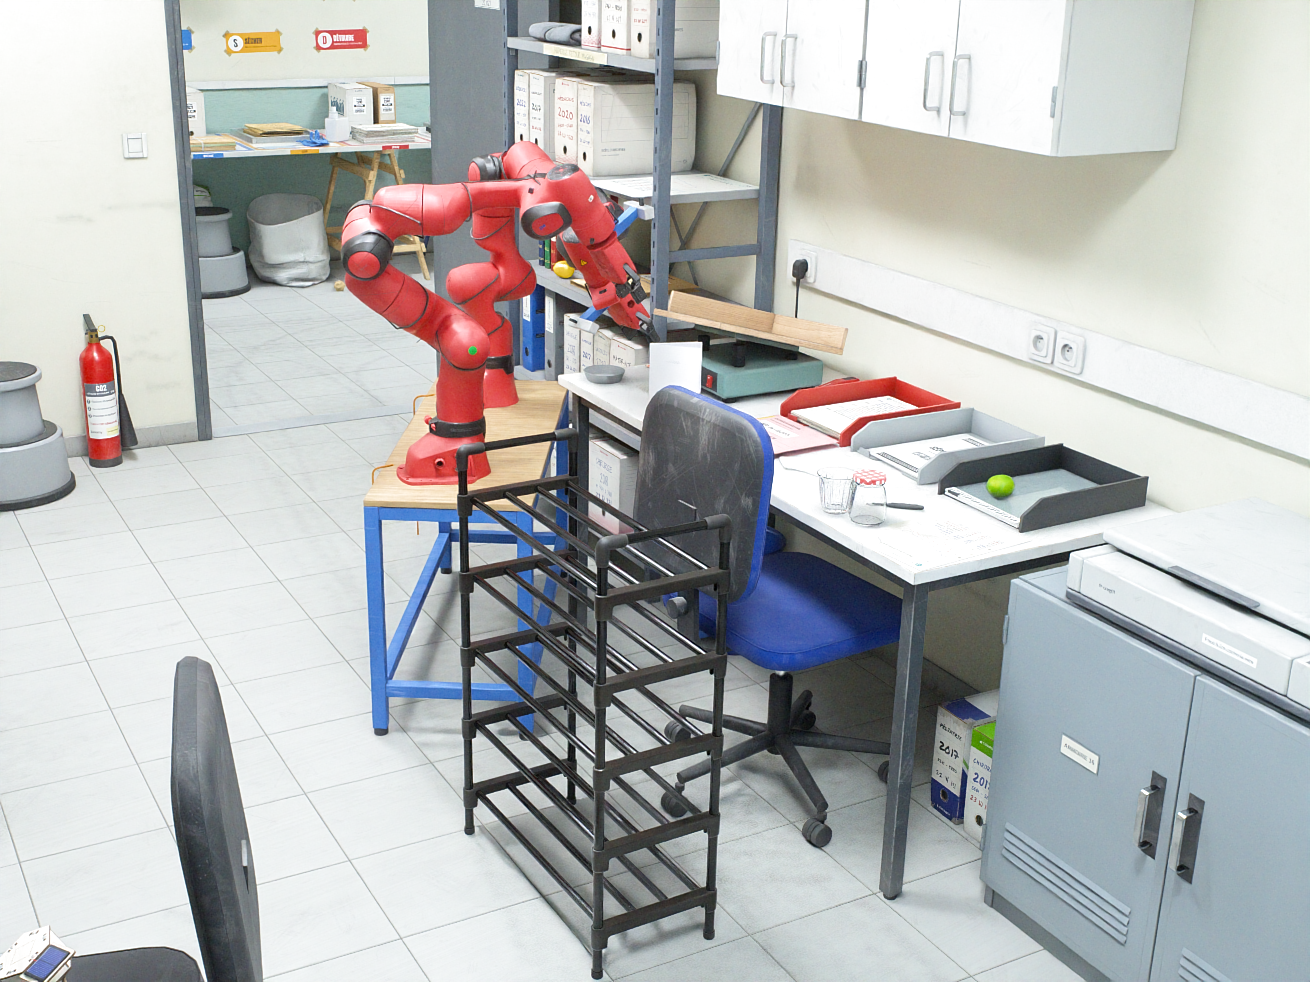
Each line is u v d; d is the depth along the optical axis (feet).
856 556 10.212
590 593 15.180
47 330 18.075
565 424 14.977
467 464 10.185
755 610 11.127
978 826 11.133
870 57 11.124
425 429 13.426
